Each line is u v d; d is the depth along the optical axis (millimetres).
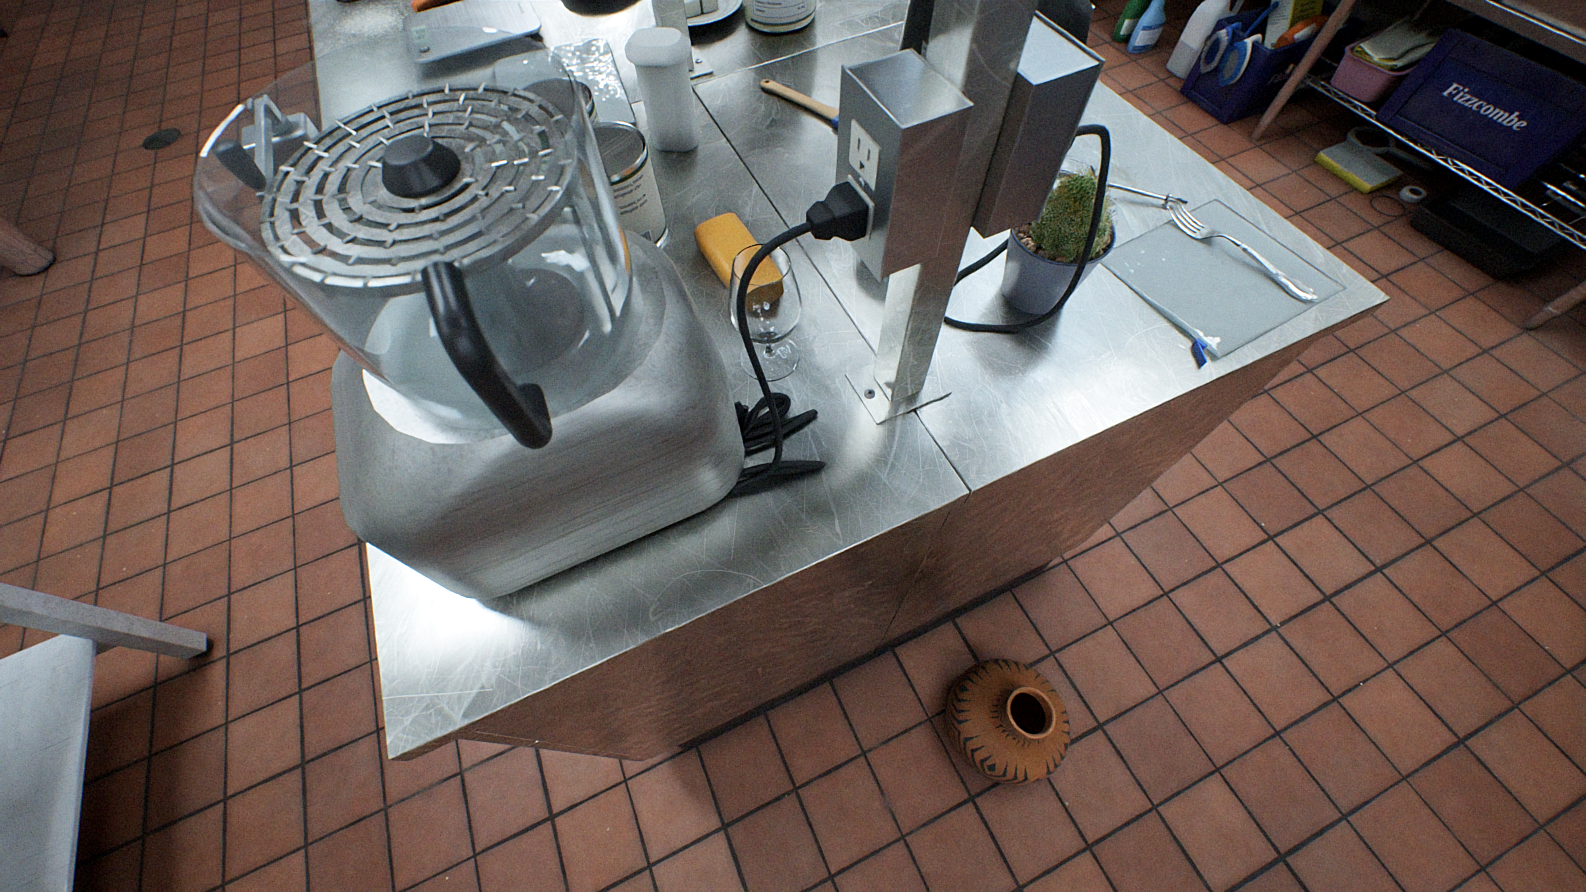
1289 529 1455
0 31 3017
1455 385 1633
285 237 308
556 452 402
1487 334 1712
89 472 1702
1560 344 1683
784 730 1288
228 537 1579
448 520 403
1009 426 604
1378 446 1554
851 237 405
